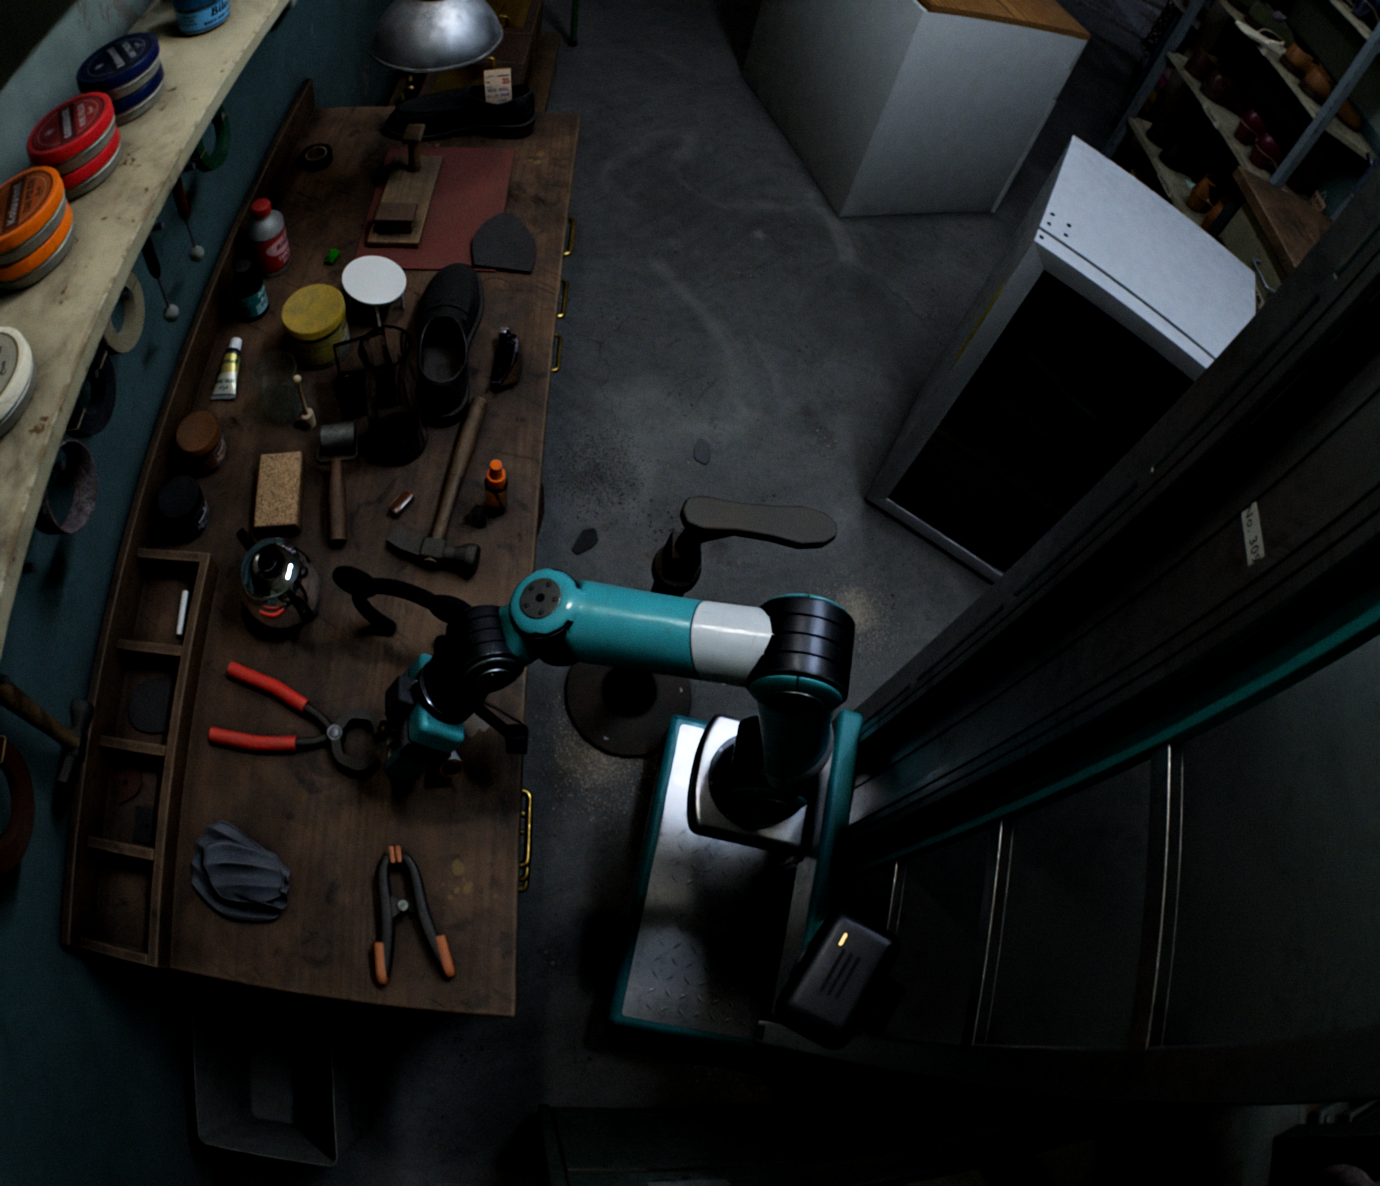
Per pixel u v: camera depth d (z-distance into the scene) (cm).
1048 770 71.5
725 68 267.8
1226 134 185.3
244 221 121.3
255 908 88.8
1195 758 54.6
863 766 123.4
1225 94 190.1
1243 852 52.2
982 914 75.8
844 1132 103.9
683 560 116.2
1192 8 186.3
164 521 105.9
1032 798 72.4
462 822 98.2
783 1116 121.1
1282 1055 32.9
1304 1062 30.9
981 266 245.5
